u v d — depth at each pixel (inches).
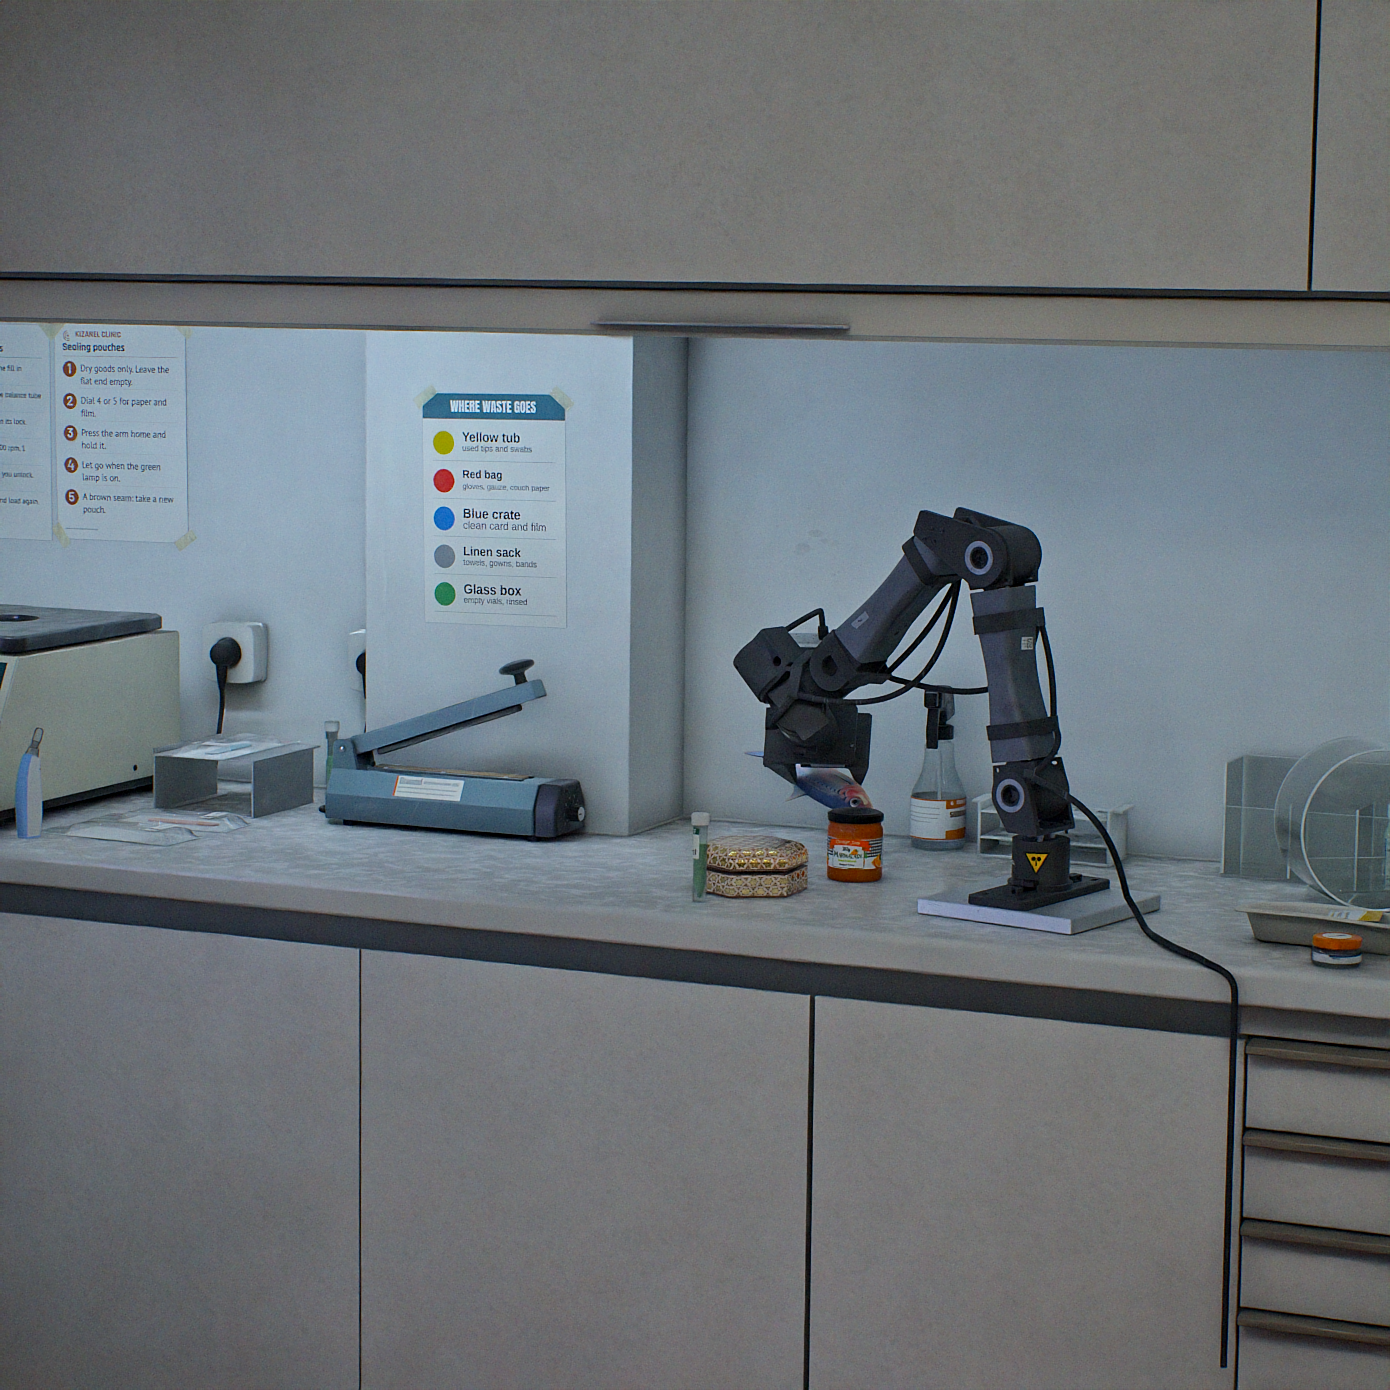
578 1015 154.70
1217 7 138.13
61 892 167.35
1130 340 142.27
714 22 146.91
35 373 190.06
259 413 184.63
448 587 173.75
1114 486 165.93
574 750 171.91
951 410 168.85
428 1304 159.48
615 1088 154.34
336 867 161.48
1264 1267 143.02
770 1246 152.08
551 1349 157.11
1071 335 143.27
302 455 183.84
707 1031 152.19
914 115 143.75
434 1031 157.79
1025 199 142.21
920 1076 148.32
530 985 155.52
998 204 142.70
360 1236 160.72
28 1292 168.57
